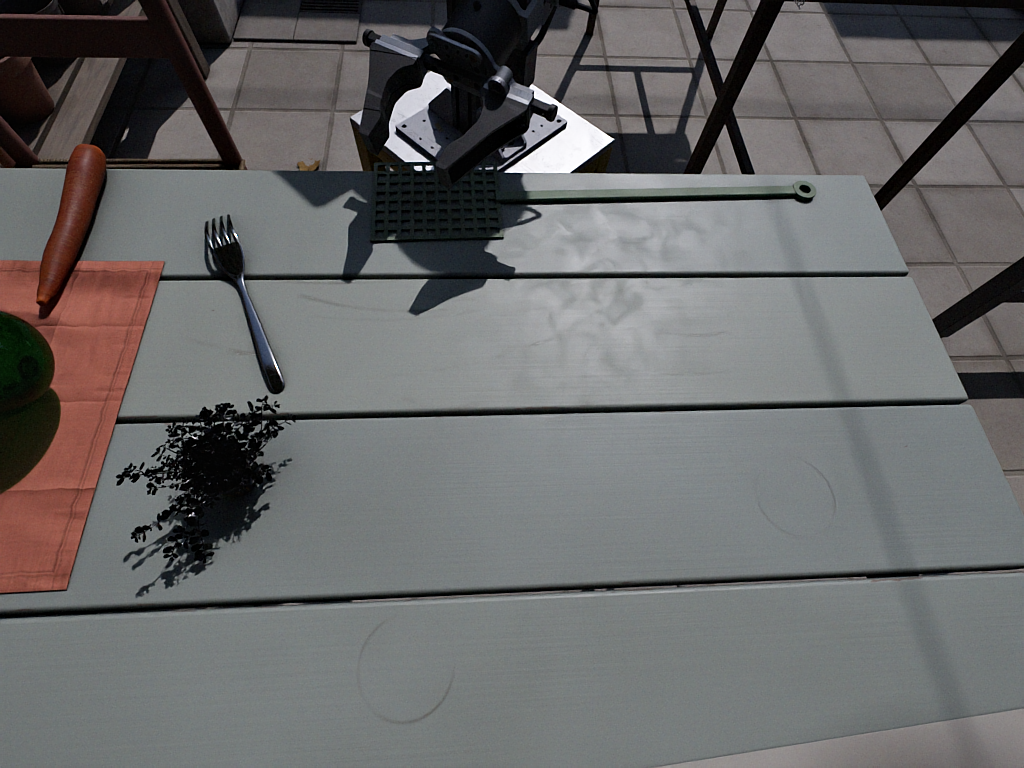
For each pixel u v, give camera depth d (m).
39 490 0.372
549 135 0.939
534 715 0.329
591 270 0.486
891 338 0.470
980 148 1.715
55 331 0.426
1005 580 0.381
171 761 0.309
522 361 0.440
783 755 0.326
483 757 0.318
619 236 0.506
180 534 0.343
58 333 0.425
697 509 0.392
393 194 0.514
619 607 0.359
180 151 1.521
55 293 0.434
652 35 1.893
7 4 1.183
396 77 0.429
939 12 2.061
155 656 0.332
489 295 0.467
